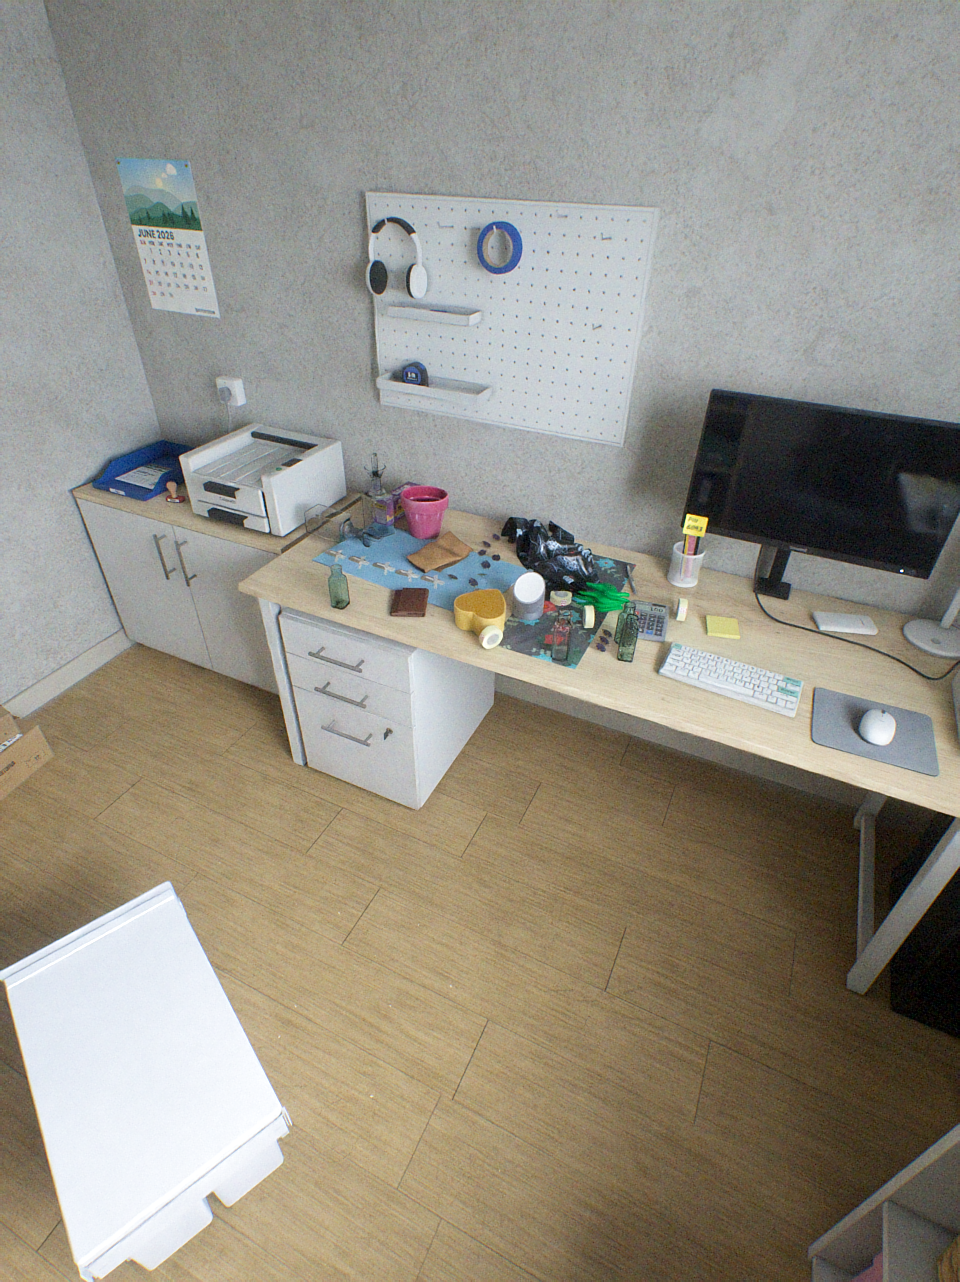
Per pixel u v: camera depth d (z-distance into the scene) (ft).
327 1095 4.901
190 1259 4.177
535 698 8.269
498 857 6.544
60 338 7.191
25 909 6.027
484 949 5.801
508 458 6.686
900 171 4.340
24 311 6.797
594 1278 4.138
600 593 5.676
